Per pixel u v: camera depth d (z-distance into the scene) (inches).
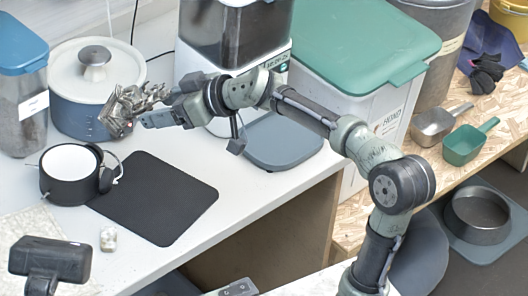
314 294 86.46
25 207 85.86
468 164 112.13
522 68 123.80
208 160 91.12
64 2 96.37
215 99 73.80
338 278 87.81
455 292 129.57
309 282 87.29
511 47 124.73
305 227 102.77
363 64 97.60
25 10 93.81
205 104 74.48
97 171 85.84
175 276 121.75
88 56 89.62
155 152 91.31
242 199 88.25
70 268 54.78
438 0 106.62
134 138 92.31
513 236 136.54
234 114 75.10
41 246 55.28
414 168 64.69
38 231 84.01
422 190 64.64
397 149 65.90
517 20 124.26
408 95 102.83
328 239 101.24
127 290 81.36
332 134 67.49
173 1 104.67
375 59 98.23
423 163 65.22
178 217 86.09
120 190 87.68
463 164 111.24
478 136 112.89
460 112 114.90
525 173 144.97
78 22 98.82
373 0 104.34
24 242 55.59
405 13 108.30
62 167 85.70
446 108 118.09
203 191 88.29
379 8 103.67
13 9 92.85
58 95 88.94
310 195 100.21
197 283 122.27
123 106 78.88
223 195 88.41
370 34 100.78
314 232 102.03
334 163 92.07
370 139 66.51
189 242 84.59
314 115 68.81
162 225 85.37
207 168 90.44
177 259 83.67
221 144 92.59
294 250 105.62
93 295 80.24
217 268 117.73
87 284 80.73
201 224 86.01
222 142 92.77
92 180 85.58
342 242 103.27
